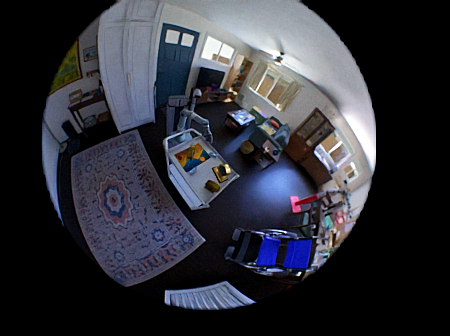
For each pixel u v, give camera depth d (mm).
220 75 2796
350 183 1283
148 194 1156
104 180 978
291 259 442
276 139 2094
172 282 442
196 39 1600
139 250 627
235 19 950
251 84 3420
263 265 523
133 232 754
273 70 2653
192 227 1060
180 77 2227
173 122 1295
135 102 1387
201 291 336
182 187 983
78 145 963
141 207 1008
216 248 928
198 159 894
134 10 336
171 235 910
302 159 2650
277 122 3181
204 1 569
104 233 544
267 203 1597
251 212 1413
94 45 479
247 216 1351
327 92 1362
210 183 666
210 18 1177
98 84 1002
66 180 562
